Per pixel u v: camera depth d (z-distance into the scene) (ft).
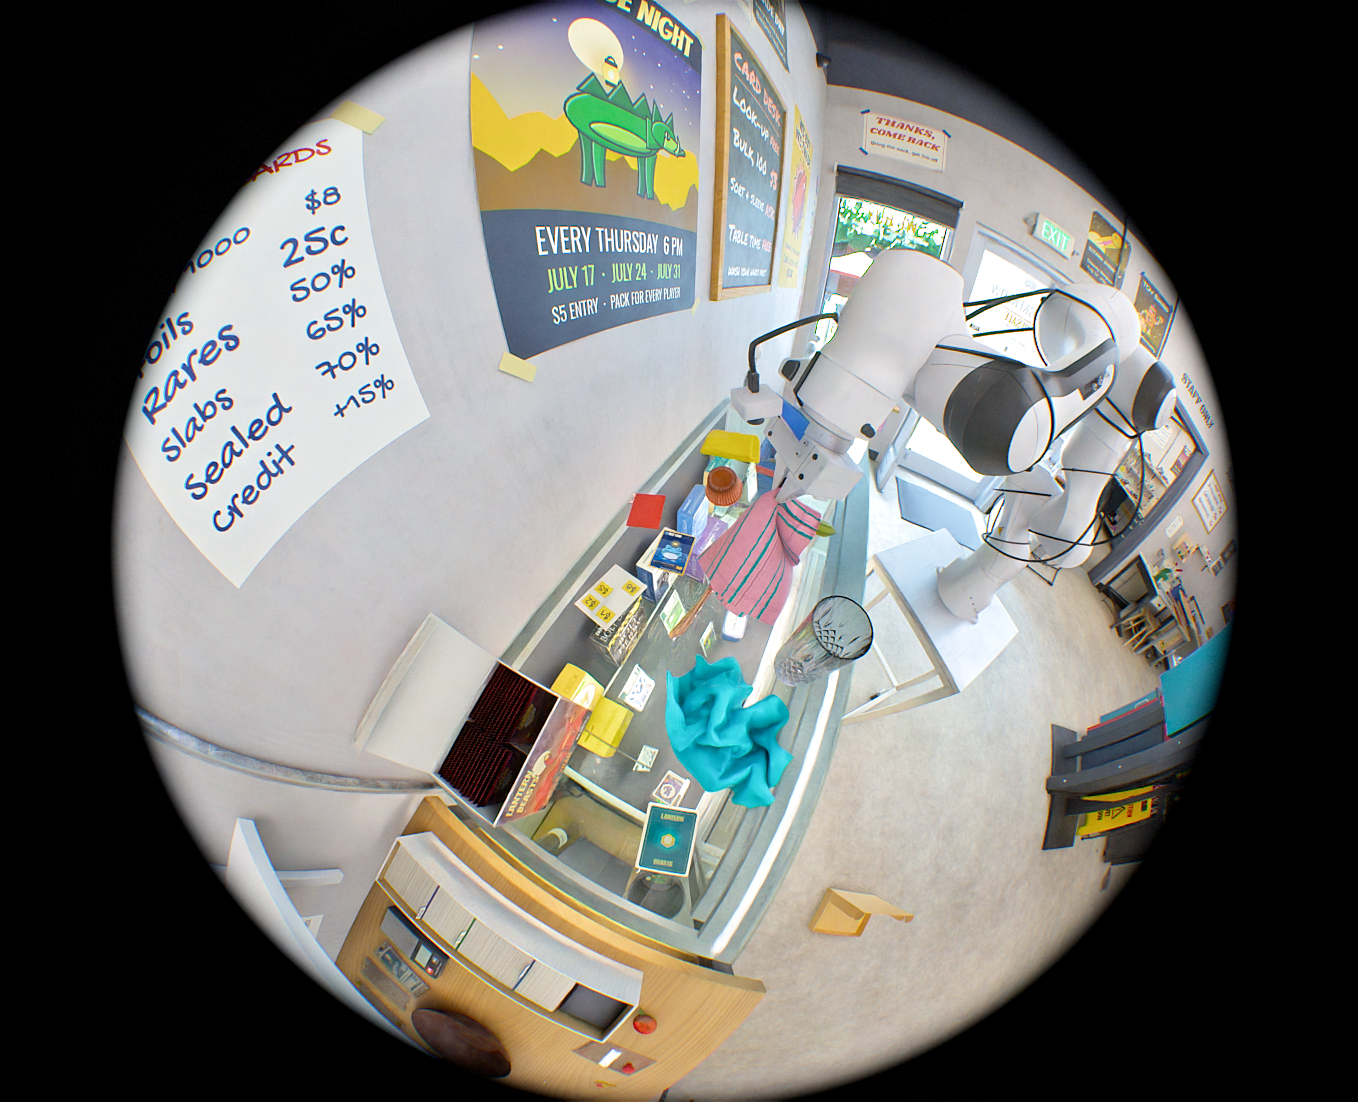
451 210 0.344
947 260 3.093
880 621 4.581
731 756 0.939
